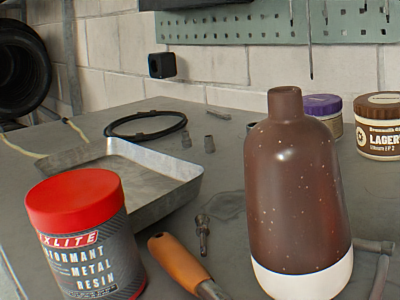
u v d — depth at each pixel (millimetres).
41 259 191
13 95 1150
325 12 576
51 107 1452
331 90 641
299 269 176
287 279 176
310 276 177
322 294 180
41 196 160
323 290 180
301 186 181
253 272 228
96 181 195
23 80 1339
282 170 180
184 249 225
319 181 187
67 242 148
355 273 228
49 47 1388
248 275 224
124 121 614
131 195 313
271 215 179
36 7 1488
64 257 146
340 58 628
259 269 186
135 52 945
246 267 234
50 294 157
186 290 198
